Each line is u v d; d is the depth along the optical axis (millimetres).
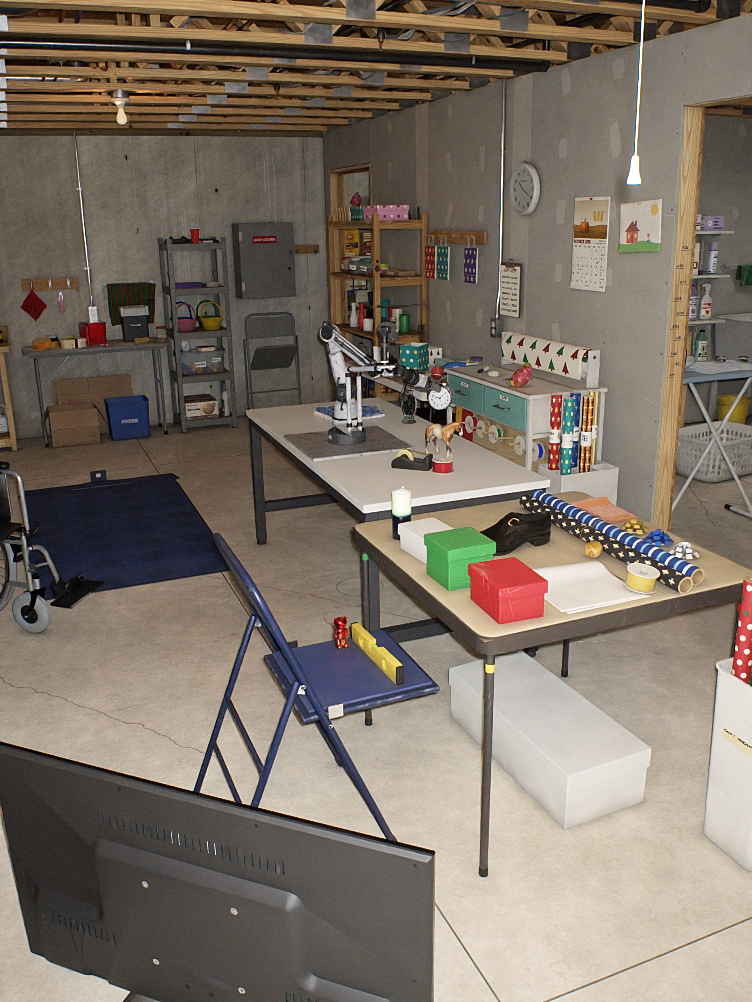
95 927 1787
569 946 2003
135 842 1692
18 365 6812
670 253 3607
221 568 4267
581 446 3783
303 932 1591
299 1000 1627
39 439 6930
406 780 2629
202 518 4989
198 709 3035
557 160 4246
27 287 6661
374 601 3027
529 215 4541
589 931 2045
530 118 4407
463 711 2871
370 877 1497
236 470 5951
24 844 1825
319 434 3799
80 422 6629
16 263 6600
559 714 2627
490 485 3085
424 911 1476
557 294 4406
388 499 2951
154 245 6948
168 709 3037
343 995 1594
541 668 2899
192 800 1604
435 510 3012
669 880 2198
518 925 2070
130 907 1724
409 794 2564
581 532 2533
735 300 6868
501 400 4010
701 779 2597
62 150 6499
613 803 2451
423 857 1448
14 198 6467
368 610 2792
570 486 3759
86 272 6811
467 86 4882
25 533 3472
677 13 3099
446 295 5536
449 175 5284
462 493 3021
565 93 4109
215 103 5308
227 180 7020
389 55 3751
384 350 3143
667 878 2205
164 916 1694
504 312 4867
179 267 7071
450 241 5344
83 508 5141
